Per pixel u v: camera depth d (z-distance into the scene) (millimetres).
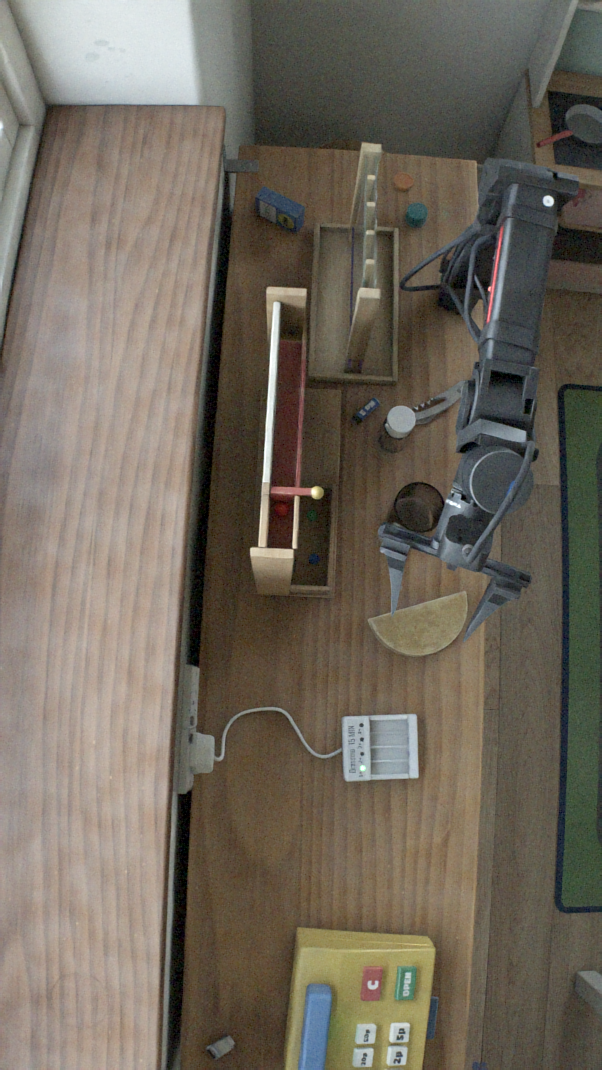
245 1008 1021
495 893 1781
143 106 971
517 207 779
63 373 897
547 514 1958
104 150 957
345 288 1220
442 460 1176
